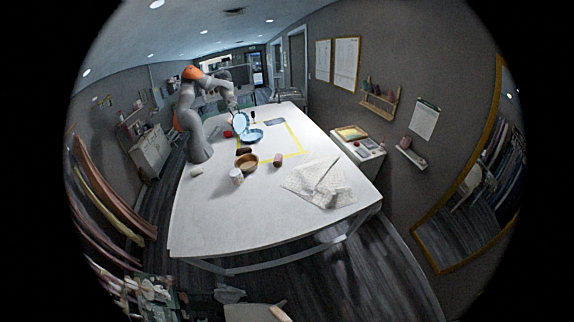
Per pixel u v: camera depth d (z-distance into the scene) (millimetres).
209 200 765
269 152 1120
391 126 1124
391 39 748
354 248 1249
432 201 777
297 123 1498
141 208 1462
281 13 1588
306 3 1181
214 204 744
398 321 428
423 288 622
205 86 990
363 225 1449
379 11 665
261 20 1869
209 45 3094
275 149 1148
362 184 833
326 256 1218
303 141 1225
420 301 506
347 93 1614
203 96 2738
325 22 1417
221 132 1436
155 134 2045
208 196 788
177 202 729
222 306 734
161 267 861
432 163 767
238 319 447
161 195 1757
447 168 632
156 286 289
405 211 1087
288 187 837
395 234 1209
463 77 331
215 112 3947
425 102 715
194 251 505
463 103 406
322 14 1378
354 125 1582
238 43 4223
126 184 1249
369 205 716
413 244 949
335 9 1118
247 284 980
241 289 928
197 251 508
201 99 3195
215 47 3784
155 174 1915
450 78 438
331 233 1419
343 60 1441
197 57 4801
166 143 2463
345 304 784
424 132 796
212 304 682
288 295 912
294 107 1890
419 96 750
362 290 869
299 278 1052
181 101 821
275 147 1170
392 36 722
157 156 2053
